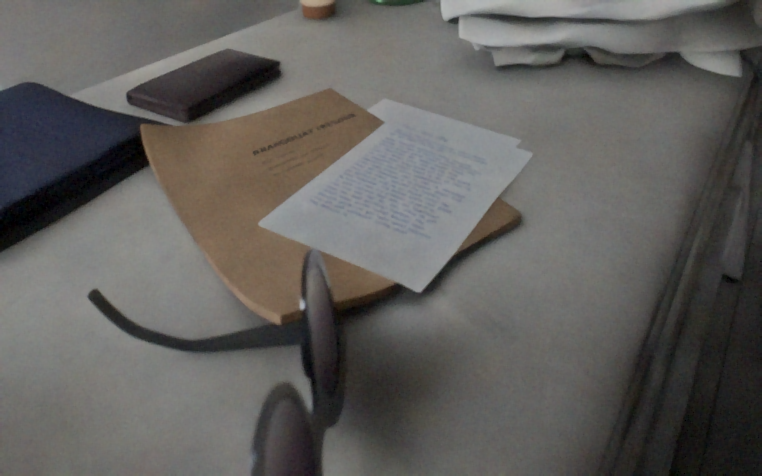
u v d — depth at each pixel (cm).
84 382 36.2
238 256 44.9
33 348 38.7
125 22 184.4
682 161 58.1
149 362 37.3
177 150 57.9
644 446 40.0
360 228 47.1
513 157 57.1
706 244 56.8
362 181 53.0
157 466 31.4
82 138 58.0
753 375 128.0
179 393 35.2
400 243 45.4
